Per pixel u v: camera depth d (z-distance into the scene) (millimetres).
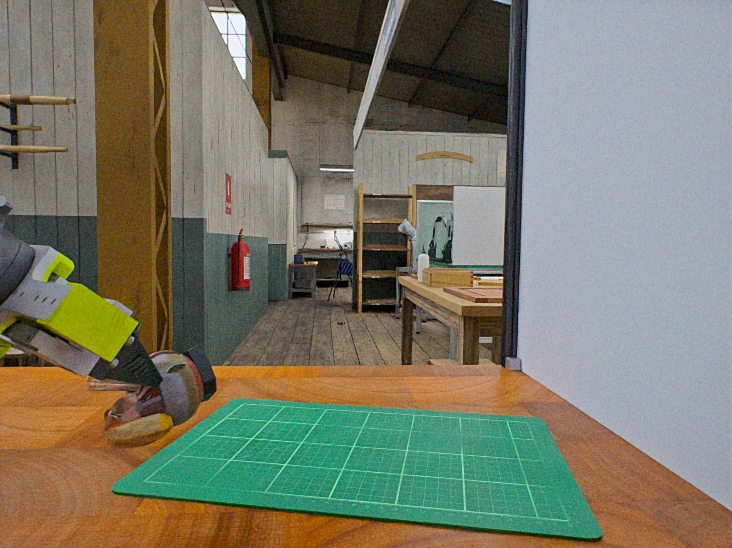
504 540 338
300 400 630
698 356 413
